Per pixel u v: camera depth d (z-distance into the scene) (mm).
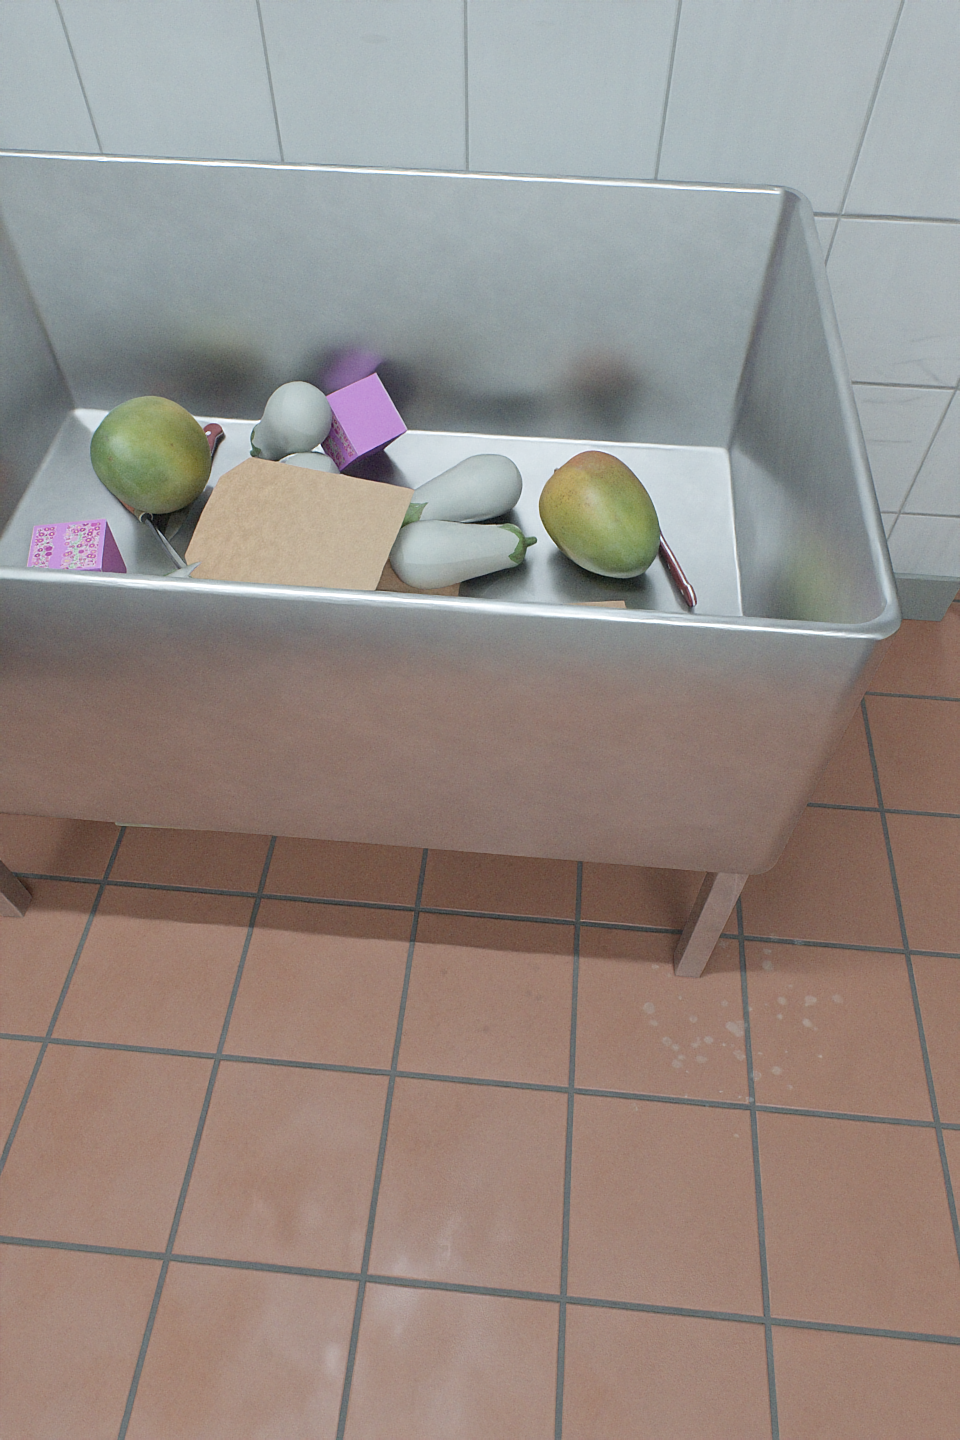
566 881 1222
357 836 899
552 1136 1040
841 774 1320
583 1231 986
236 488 1106
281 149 1026
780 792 775
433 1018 1116
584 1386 908
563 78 948
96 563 1008
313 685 717
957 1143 1038
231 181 1024
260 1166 1021
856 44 903
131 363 1218
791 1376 914
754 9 888
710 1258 972
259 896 1207
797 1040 1103
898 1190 1010
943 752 1342
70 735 803
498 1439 884
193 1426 889
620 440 1244
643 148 992
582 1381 911
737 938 1177
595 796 805
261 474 1099
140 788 864
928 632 1475
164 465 1065
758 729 710
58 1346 925
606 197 1002
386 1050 1094
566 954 1163
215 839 1255
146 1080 1073
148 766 832
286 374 1210
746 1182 1014
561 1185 1011
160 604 659
